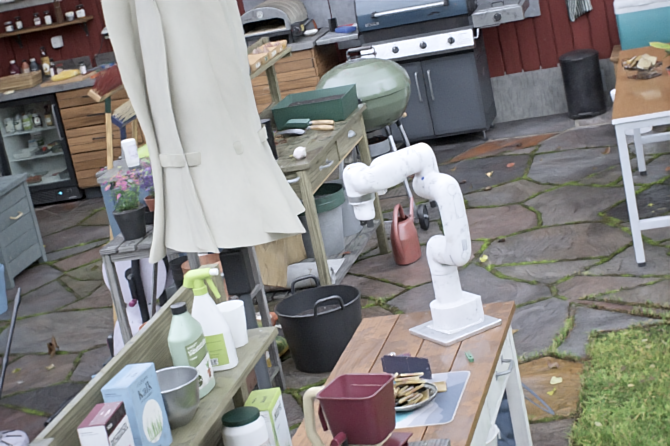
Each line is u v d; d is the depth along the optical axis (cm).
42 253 970.6
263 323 649.9
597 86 1046.8
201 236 489.2
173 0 477.2
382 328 469.5
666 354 603.6
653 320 647.3
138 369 293.9
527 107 1094.1
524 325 674.5
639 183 858.9
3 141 1136.3
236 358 336.3
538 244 788.5
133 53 494.8
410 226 803.4
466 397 401.4
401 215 811.2
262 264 709.3
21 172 1159.6
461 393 404.1
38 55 1173.3
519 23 1077.3
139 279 647.7
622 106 723.3
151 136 495.0
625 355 616.0
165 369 314.7
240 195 489.3
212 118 483.9
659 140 869.6
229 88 484.0
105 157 1113.7
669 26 1012.5
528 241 797.4
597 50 1069.7
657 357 603.2
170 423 305.3
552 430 559.7
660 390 572.5
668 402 557.7
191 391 304.6
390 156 431.9
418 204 919.1
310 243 773.5
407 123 1052.7
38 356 780.7
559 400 585.3
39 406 705.1
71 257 972.3
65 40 1164.3
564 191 878.4
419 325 460.5
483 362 423.5
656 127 983.0
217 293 332.2
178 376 314.6
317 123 773.3
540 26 1074.3
